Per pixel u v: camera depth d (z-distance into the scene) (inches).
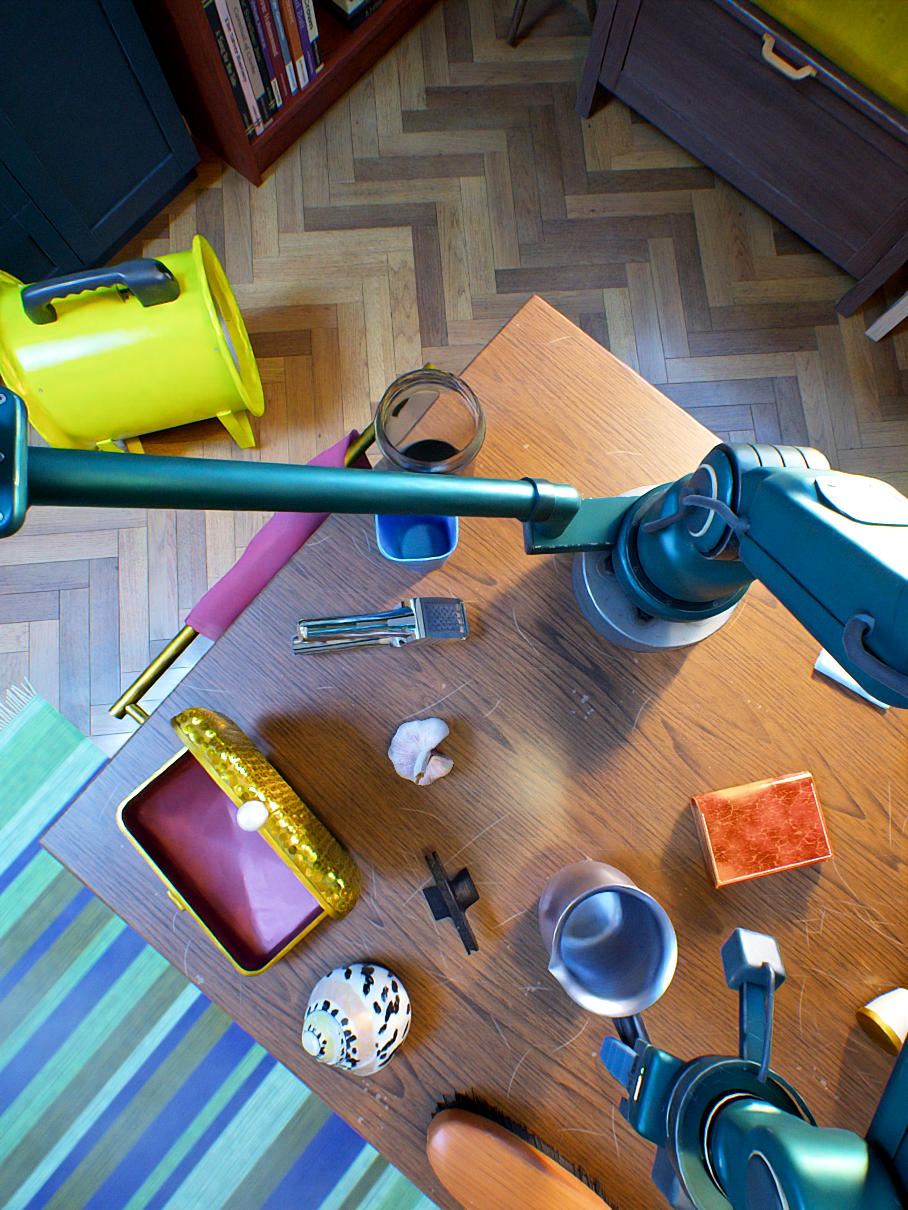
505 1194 18.46
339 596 22.56
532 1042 20.82
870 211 55.62
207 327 45.82
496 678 22.42
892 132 48.84
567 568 23.08
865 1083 21.13
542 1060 20.76
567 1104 20.61
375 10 62.33
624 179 65.64
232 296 55.24
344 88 65.01
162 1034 52.36
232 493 12.13
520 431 23.72
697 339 63.50
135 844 20.08
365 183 64.21
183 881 20.68
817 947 21.66
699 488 14.82
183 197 63.06
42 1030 51.99
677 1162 11.12
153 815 21.14
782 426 62.62
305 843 16.51
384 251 63.27
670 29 54.87
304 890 21.03
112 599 57.27
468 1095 20.51
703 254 64.85
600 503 19.77
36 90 46.14
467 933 19.92
